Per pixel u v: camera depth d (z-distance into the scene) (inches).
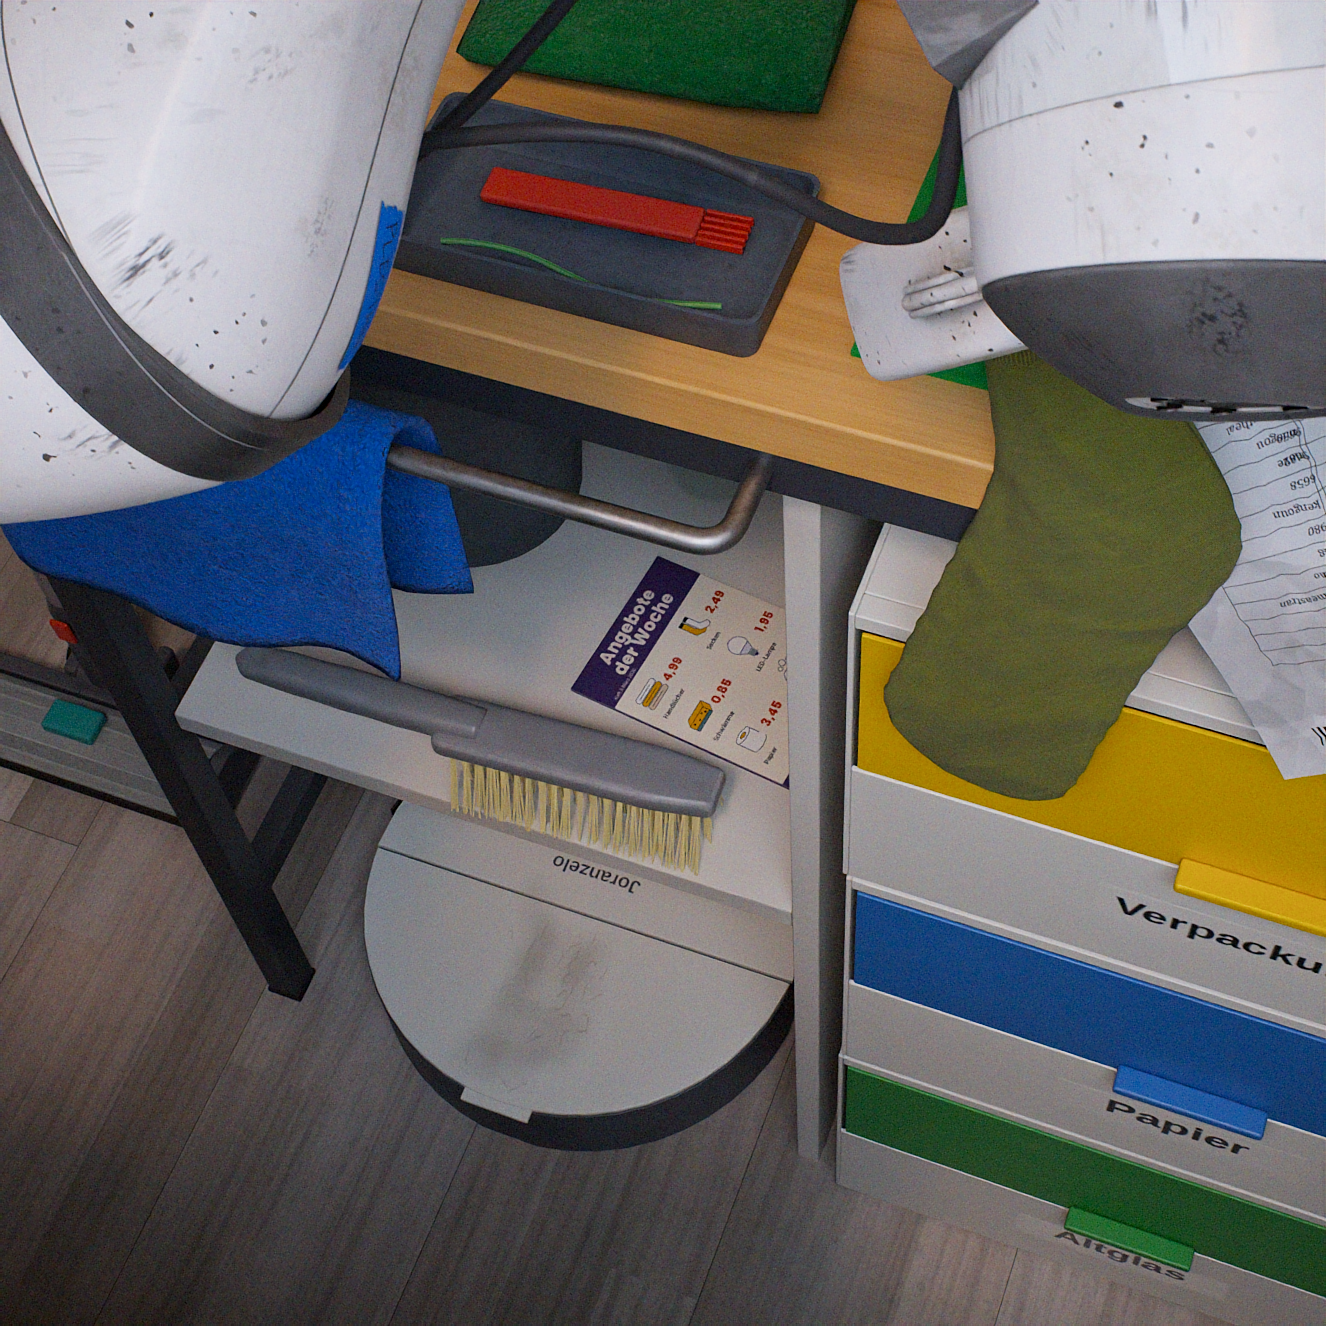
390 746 49.14
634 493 52.43
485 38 32.51
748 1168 59.55
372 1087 61.52
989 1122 50.80
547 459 48.98
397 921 60.36
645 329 30.30
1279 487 27.73
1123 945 40.66
